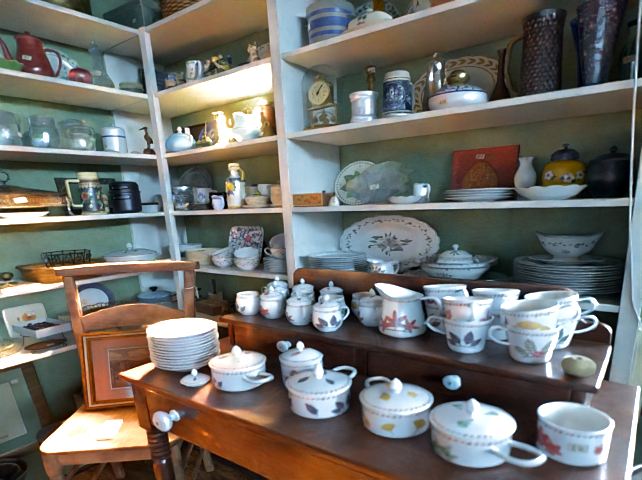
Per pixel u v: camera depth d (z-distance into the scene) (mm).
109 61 1835
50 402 1842
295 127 1395
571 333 731
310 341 908
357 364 850
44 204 1479
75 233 1838
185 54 1887
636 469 715
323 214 1569
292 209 1429
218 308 1931
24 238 1689
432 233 1440
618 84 856
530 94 1010
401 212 1516
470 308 710
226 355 839
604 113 1109
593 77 932
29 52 1443
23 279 1675
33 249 1719
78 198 1829
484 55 1219
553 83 992
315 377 713
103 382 1339
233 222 2025
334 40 1188
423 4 1124
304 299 937
